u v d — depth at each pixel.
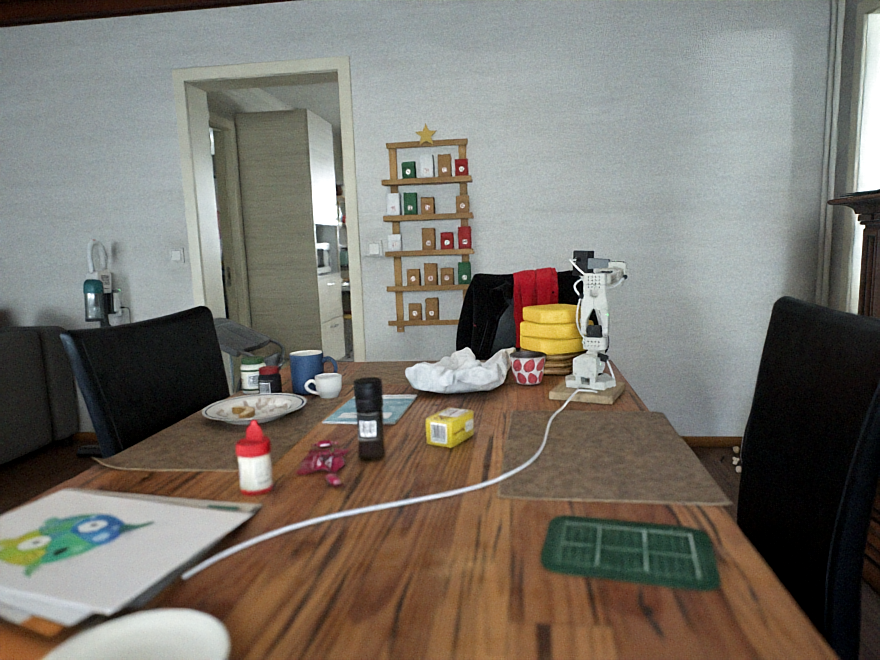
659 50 2.909
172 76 3.231
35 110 3.358
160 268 3.403
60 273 3.486
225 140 4.519
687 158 2.966
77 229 3.432
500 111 3.044
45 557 0.650
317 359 1.415
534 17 2.959
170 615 0.540
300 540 0.705
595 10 2.919
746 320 3.044
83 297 3.490
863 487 0.847
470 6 2.988
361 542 0.696
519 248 3.134
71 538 0.693
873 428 0.828
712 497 0.781
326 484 0.873
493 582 0.604
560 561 0.635
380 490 0.844
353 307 3.279
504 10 2.971
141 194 3.352
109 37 3.243
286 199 4.624
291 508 0.795
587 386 1.308
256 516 0.775
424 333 3.265
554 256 3.117
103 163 3.353
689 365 3.113
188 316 1.382
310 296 4.715
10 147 3.409
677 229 3.021
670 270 3.055
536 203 3.089
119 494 0.839
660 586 0.588
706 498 0.779
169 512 0.756
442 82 3.059
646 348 3.128
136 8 3.116
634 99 2.956
